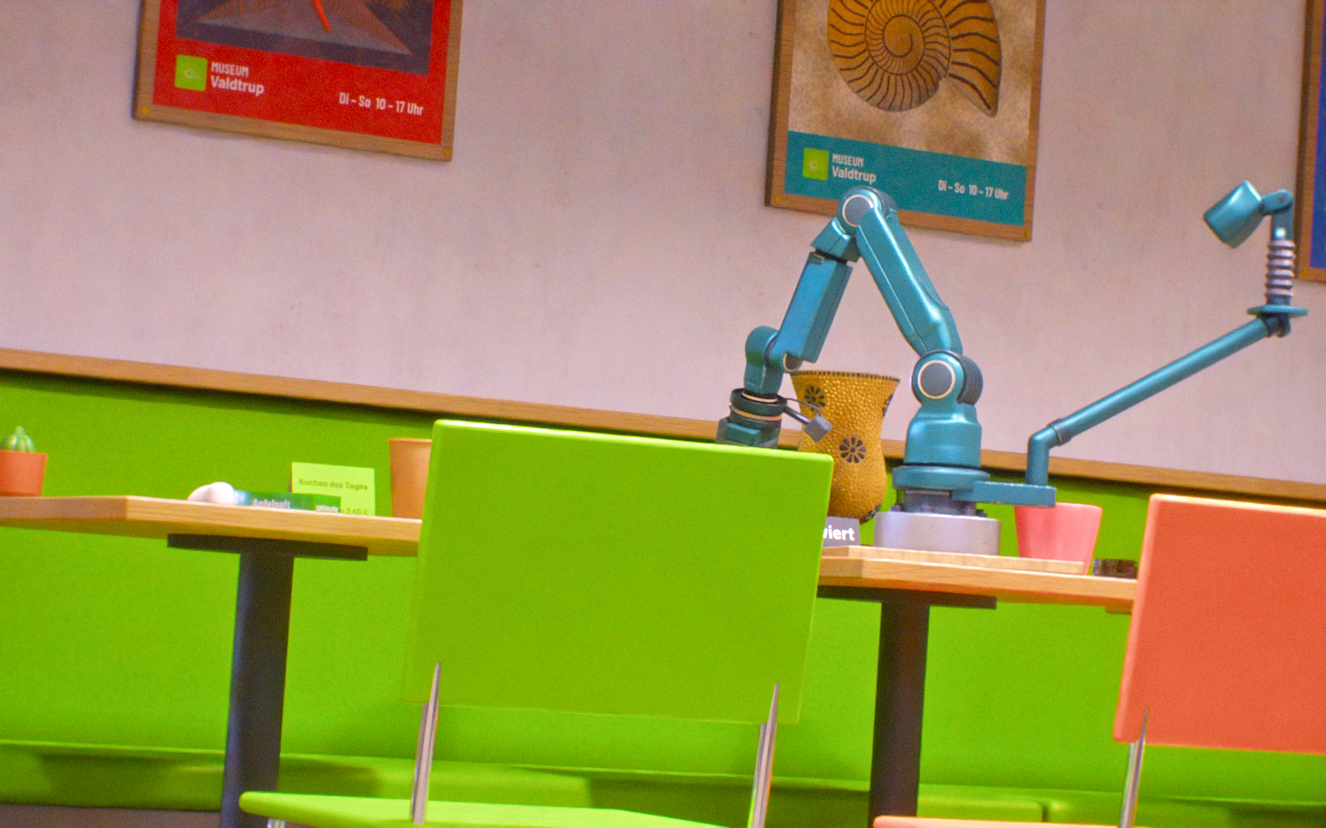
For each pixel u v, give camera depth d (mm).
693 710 3576
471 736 5121
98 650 4848
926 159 5573
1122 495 5694
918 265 4549
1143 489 5718
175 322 4980
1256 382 5912
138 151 4959
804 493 3593
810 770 5398
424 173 5174
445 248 5188
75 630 4833
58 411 4828
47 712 4811
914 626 4612
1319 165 5958
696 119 5399
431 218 5178
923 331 4492
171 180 4982
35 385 4813
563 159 5286
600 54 5320
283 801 3716
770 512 3582
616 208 5328
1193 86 5861
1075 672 5642
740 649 3587
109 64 4941
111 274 4936
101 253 4929
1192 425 5845
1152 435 5805
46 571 4814
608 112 5325
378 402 5027
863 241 4531
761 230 5450
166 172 4979
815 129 5475
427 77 5154
